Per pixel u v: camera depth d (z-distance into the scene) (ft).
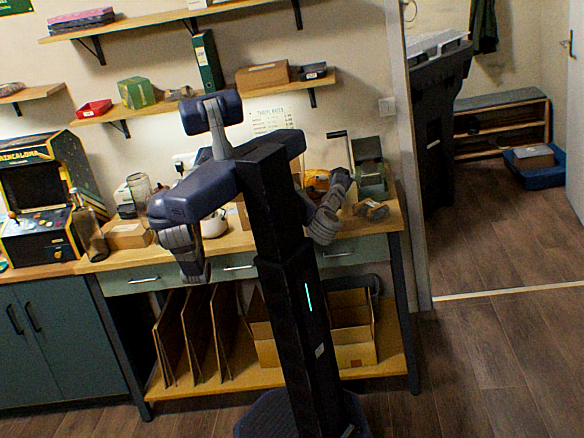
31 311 8.466
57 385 9.065
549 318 9.275
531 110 15.713
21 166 8.117
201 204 4.979
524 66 15.226
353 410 7.169
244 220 7.555
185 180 5.273
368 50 8.183
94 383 9.005
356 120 8.634
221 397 9.029
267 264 5.593
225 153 5.541
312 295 5.942
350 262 7.410
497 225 12.153
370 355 8.277
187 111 5.365
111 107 8.505
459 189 14.015
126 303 9.341
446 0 14.636
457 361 8.774
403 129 8.605
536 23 14.758
